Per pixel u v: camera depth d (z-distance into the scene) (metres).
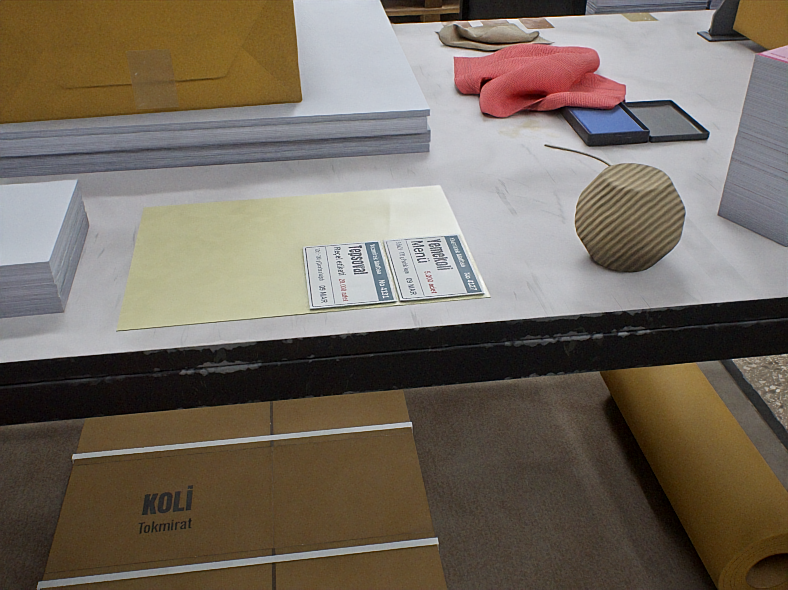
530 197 0.823
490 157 0.905
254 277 0.700
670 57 1.193
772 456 1.467
